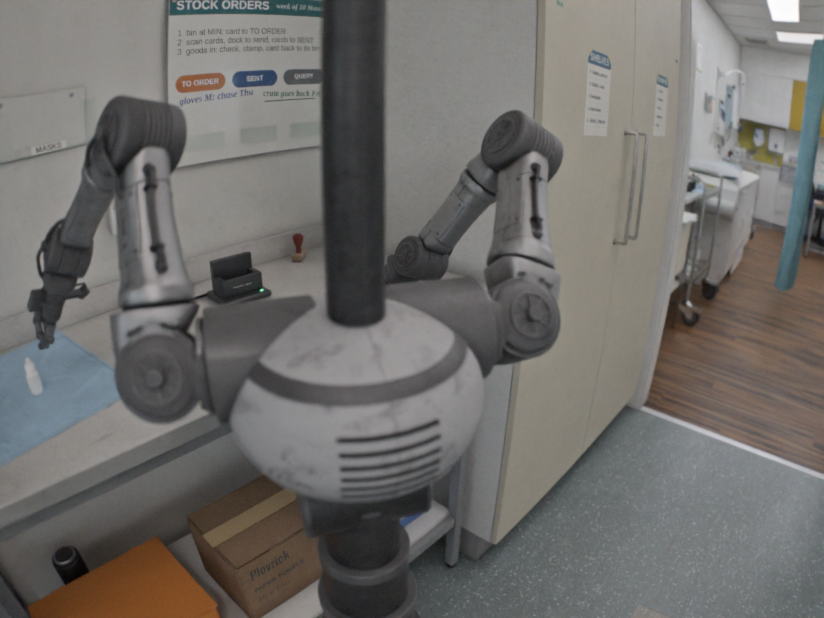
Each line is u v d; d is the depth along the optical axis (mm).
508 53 982
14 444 576
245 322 456
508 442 1310
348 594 589
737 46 5620
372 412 411
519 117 626
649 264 1844
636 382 2188
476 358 522
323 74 376
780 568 1373
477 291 531
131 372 416
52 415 650
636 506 1747
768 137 6284
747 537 1532
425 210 1260
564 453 1676
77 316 946
